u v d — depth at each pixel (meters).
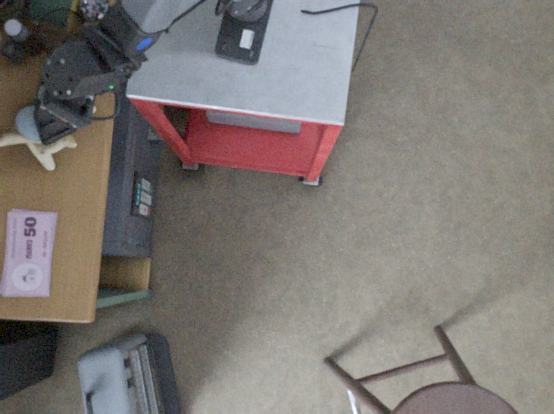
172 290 2.168
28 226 1.282
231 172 2.202
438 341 2.159
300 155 1.986
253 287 2.170
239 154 1.985
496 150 2.213
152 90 1.268
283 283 2.171
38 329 2.155
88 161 1.295
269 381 2.145
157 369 2.117
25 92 1.306
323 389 2.144
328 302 2.167
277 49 1.276
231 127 1.992
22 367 1.879
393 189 2.200
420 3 2.254
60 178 1.292
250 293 2.168
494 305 2.169
